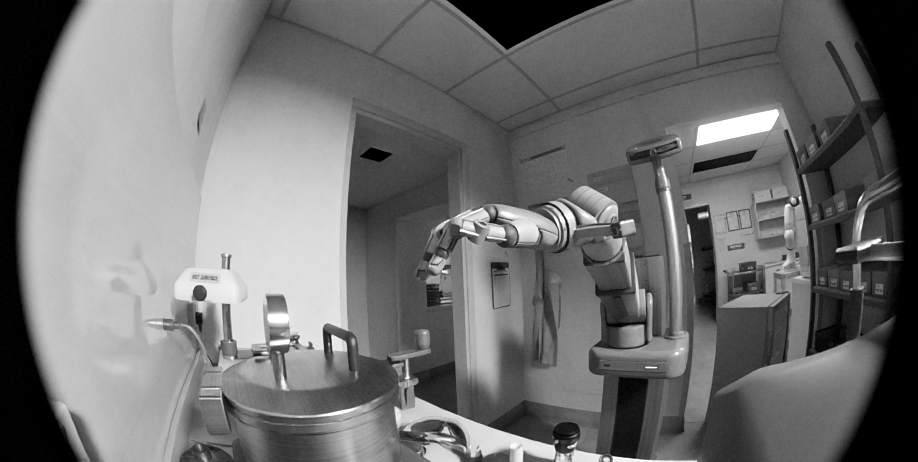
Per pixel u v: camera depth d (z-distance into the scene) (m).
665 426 1.169
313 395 0.192
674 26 0.952
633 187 1.558
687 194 3.659
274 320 0.197
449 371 3.234
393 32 1.210
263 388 0.180
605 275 0.467
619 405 0.836
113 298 0.110
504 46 1.356
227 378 0.187
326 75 1.147
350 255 3.245
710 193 3.343
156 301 0.257
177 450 0.149
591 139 1.836
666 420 1.178
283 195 0.962
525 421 1.818
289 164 0.991
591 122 1.838
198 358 0.515
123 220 0.142
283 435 0.159
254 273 0.833
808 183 0.647
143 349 0.170
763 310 0.815
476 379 1.596
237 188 0.815
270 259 0.891
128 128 0.119
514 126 2.296
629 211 1.610
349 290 3.157
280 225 0.940
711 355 2.042
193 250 0.622
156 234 0.267
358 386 0.228
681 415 1.114
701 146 2.343
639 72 1.434
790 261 1.194
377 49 1.321
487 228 0.233
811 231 0.609
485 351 1.719
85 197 0.060
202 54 0.296
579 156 1.901
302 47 1.042
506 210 0.271
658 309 0.809
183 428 0.214
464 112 1.944
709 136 2.078
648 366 0.617
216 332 0.674
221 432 0.137
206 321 0.654
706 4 0.695
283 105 0.977
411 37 1.266
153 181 0.230
